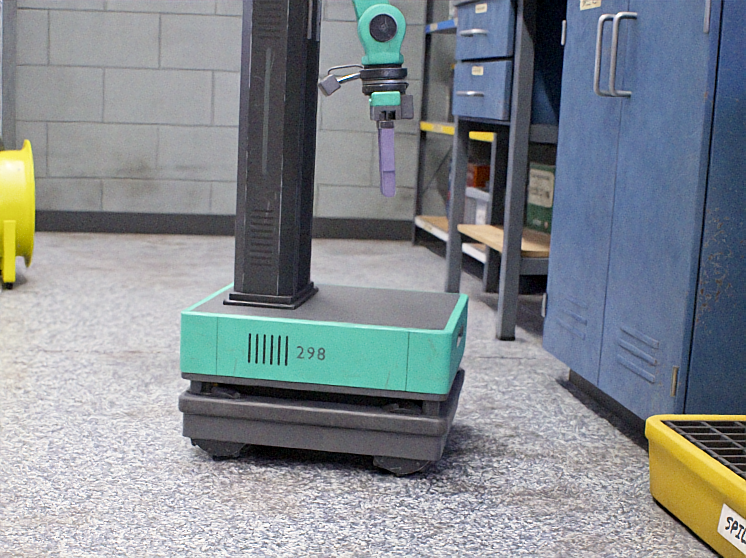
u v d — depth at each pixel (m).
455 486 1.936
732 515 1.590
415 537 1.705
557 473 2.026
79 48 4.794
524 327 3.314
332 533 1.706
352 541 1.679
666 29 2.030
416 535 1.713
